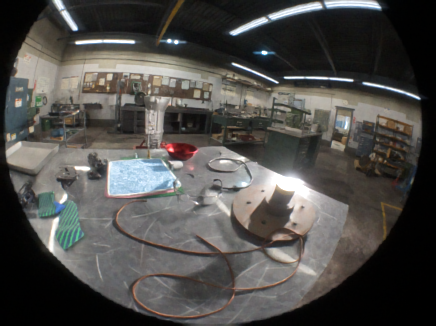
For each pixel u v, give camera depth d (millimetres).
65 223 79
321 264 69
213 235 215
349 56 2536
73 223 97
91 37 2706
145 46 4147
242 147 3878
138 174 397
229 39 4573
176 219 251
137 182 350
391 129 1627
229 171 544
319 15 1616
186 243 183
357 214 648
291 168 1727
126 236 154
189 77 5441
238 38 4424
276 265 115
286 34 3247
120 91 3607
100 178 312
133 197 286
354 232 405
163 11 2702
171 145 672
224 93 6506
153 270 95
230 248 178
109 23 2604
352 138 3699
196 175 489
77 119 3255
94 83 3406
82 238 82
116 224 174
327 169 2336
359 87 3197
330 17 1418
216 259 148
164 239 181
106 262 65
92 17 1801
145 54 4249
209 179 471
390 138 1663
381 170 1488
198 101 5898
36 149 206
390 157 1088
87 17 1636
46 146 272
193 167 554
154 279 75
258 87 7292
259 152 3530
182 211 284
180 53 4971
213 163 622
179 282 82
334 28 1738
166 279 83
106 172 359
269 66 7048
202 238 200
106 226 154
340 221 173
